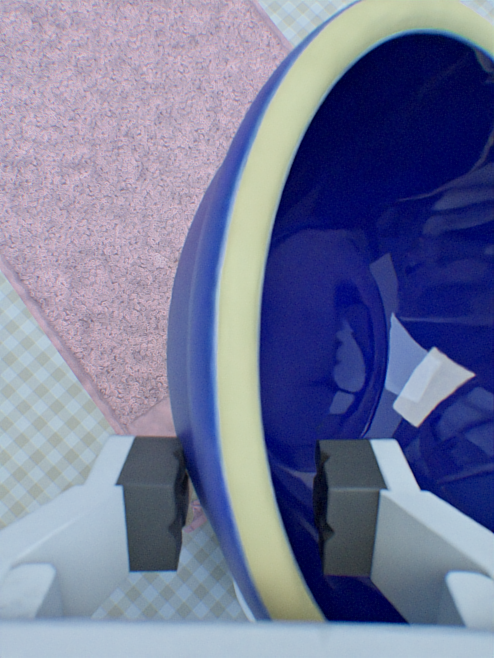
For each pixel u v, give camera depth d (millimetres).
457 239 165
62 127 384
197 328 70
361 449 91
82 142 383
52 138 382
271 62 401
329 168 140
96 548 78
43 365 362
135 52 396
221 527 71
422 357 176
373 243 167
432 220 163
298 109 74
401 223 164
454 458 163
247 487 67
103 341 363
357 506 82
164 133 388
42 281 366
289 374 150
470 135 140
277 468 142
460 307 173
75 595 76
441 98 128
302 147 121
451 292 173
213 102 394
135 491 82
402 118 132
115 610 342
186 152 387
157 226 377
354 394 168
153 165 384
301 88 75
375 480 83
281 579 70
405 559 78
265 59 401
